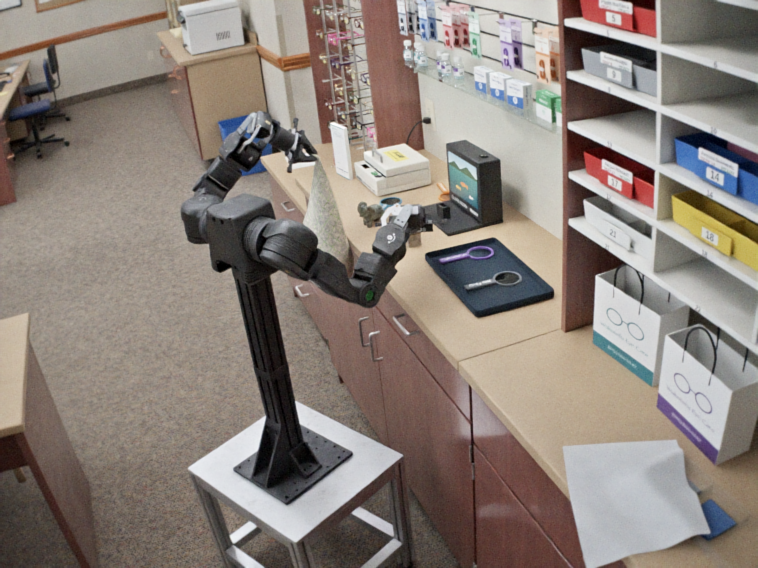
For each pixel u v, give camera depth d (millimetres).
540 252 2020
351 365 2756
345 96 3157
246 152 1956
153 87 8820
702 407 1250
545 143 2005
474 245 2070
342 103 3300
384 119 2741
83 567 2163
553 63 1734
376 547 2338
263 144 1989
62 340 3671
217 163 1942
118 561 2338
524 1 1880
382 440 2611
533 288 1849
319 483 1961
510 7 1956
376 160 2508
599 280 1534
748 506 1138
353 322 2547
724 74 1177
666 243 1288
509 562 1704
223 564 2258
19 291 4229
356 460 2030
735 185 1051
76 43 8411
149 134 6889
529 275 1906
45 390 2398
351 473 1985
